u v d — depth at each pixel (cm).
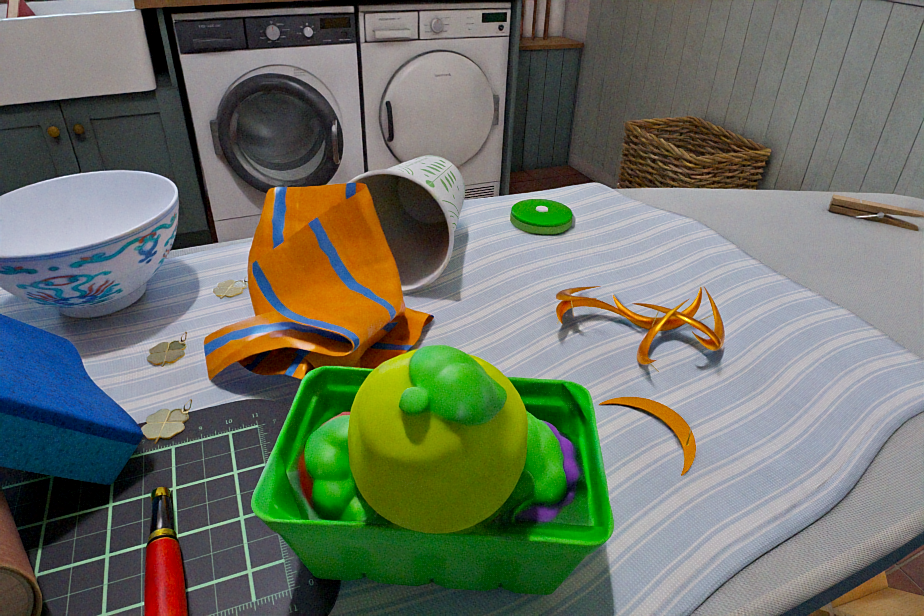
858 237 47.5
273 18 191.8
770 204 52.6
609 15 257.7
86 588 20.5
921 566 118.3
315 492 19.1
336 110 217.2
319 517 19.2
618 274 41.0
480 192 259.8
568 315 36.6
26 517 22.9
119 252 31.0
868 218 50.3
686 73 223.3
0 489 21.6
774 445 27.5
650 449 27.4
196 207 211.5
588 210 49.9
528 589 20.6
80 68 172.1
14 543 19.1
